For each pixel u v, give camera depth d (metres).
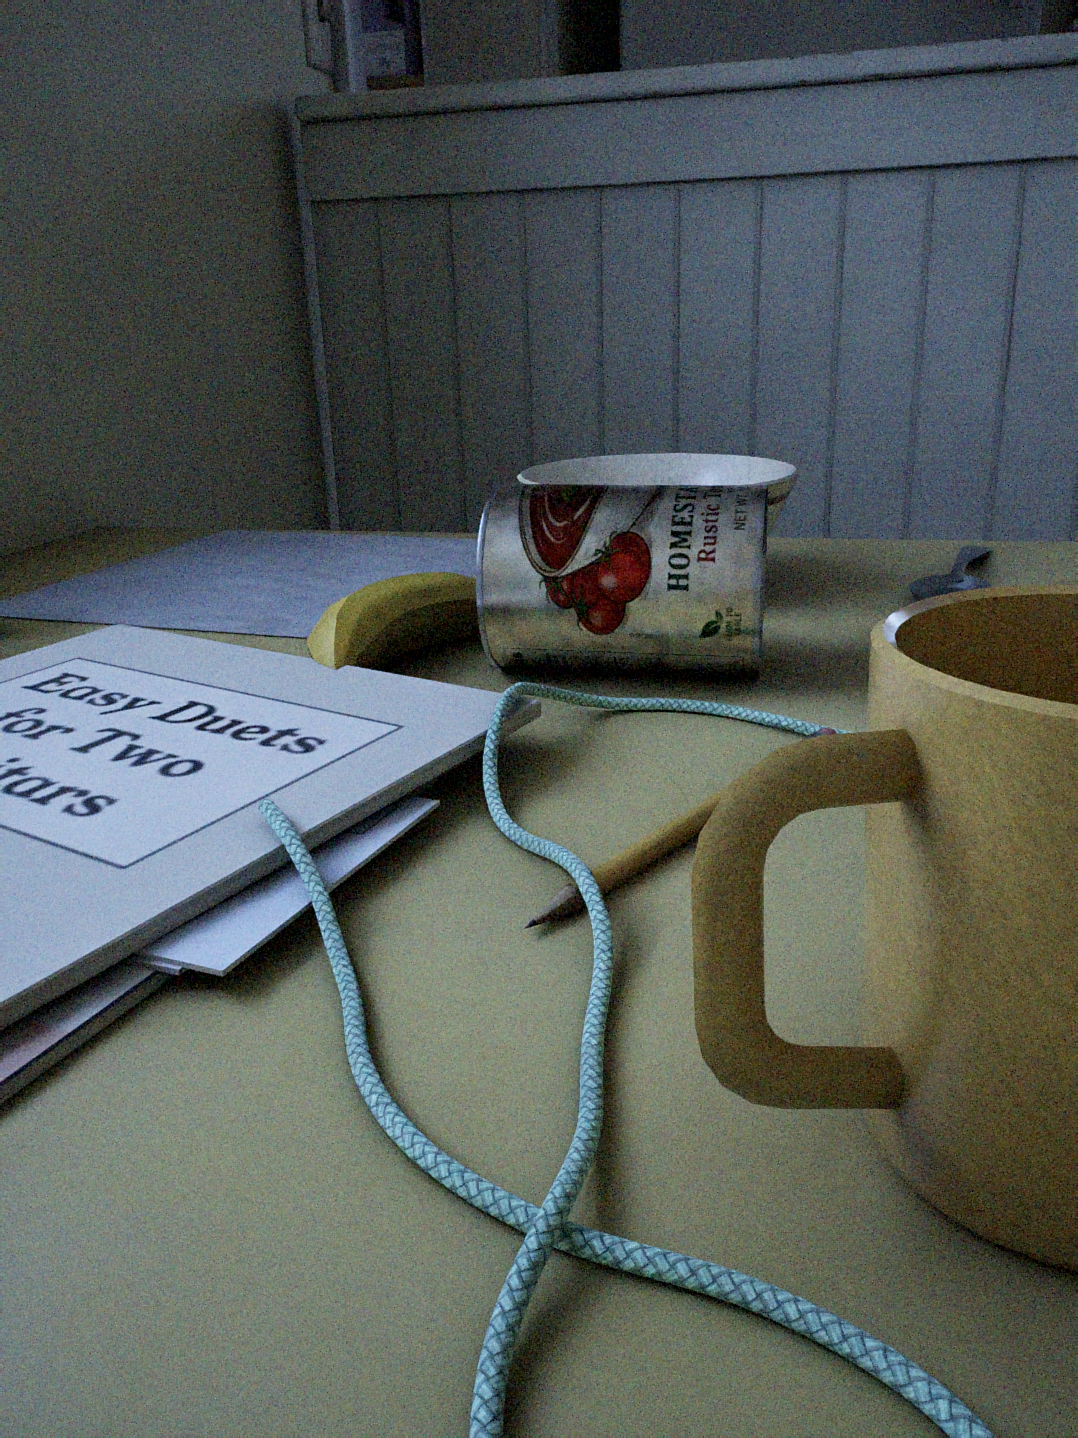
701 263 1.113
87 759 0.383
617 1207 0.209
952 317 1.076
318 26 1.222
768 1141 0.224
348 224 1.181
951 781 0.177
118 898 0.295
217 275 1.063
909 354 1.095
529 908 0.313
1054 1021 0.176
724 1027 0.189
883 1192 0.211
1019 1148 0.186
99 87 0.889
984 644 0.228
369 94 1.120
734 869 0.180
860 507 1.150
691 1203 0.209
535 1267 0.187
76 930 0.281
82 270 0.880
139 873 0.307
